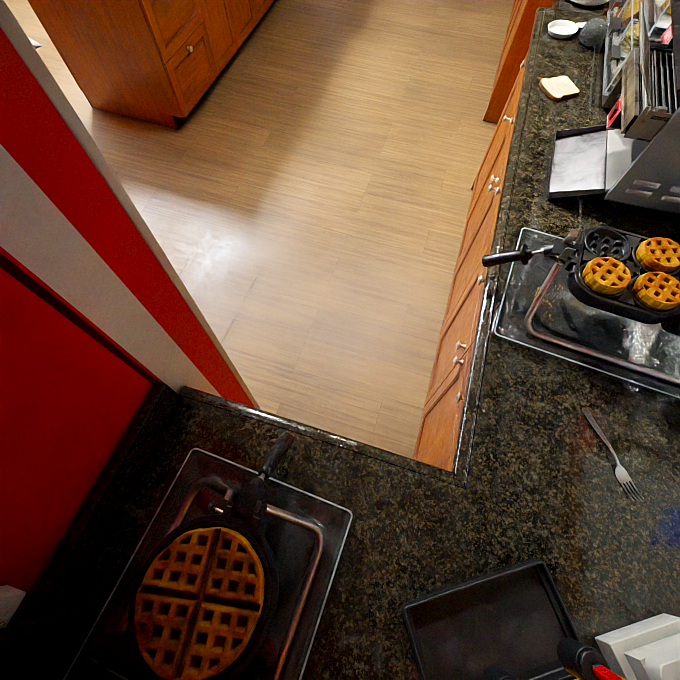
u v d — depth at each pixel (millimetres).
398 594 677
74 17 2162
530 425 817
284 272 2096
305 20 3250
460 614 663
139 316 641
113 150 2494
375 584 683
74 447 585
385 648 644
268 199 2338
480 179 2105
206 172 2429
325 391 1792
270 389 1790
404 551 706
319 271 2104
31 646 595
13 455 489
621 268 788
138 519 722
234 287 2044
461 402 1007
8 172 391
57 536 609
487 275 1008
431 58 3043
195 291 2027
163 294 688
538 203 1111
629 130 907
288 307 1995
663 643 615
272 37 3126
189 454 754
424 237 2229
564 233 1061
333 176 2440
